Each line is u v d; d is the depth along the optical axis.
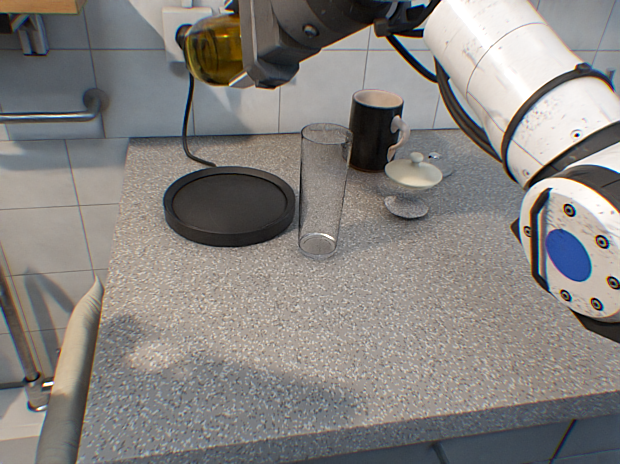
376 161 0.846
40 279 1.042
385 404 0.487
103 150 0.918
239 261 0.650
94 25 0.804
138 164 0.840
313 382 0.503
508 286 0.640
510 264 0.677
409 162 0.731
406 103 0.980
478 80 0.331
